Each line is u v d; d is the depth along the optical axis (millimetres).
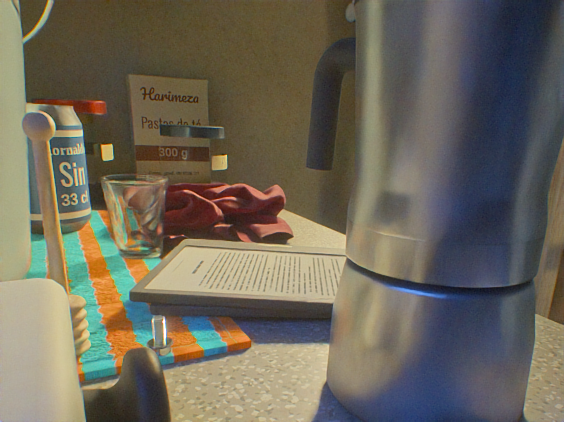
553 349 265
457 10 137
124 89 783
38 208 424
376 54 157
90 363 221
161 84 731
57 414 90
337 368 198
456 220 157
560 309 1046
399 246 166
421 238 161
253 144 914
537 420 200
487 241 158
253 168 928
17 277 285
